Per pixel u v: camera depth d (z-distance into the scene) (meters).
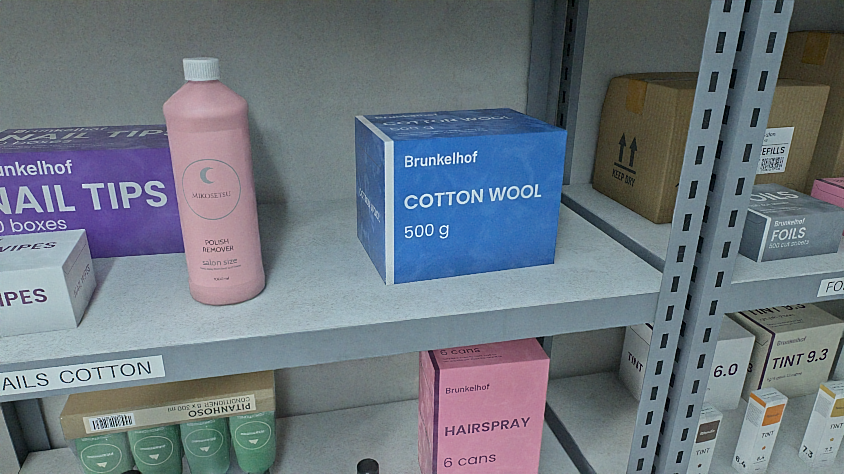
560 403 1.163
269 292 0.668
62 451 1.020
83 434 0.825
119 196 0.726
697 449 0.910
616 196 0.982
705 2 1.028
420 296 0.664
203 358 0.578
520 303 0.651
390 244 0.670
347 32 0.907
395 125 0.705
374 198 0.697
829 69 0.938
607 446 1.051
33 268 0.560
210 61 0.568
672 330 0.707
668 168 0.856
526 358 0.845
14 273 0.555
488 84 0.990
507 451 0.895
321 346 0.604
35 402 0.989
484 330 0.645
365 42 0.919
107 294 0.658
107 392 0.858
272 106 0.921
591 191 1.039
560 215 0.920
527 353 0.857
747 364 1.113
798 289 0.736
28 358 0.540
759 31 0.588
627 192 0.950
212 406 0.859
